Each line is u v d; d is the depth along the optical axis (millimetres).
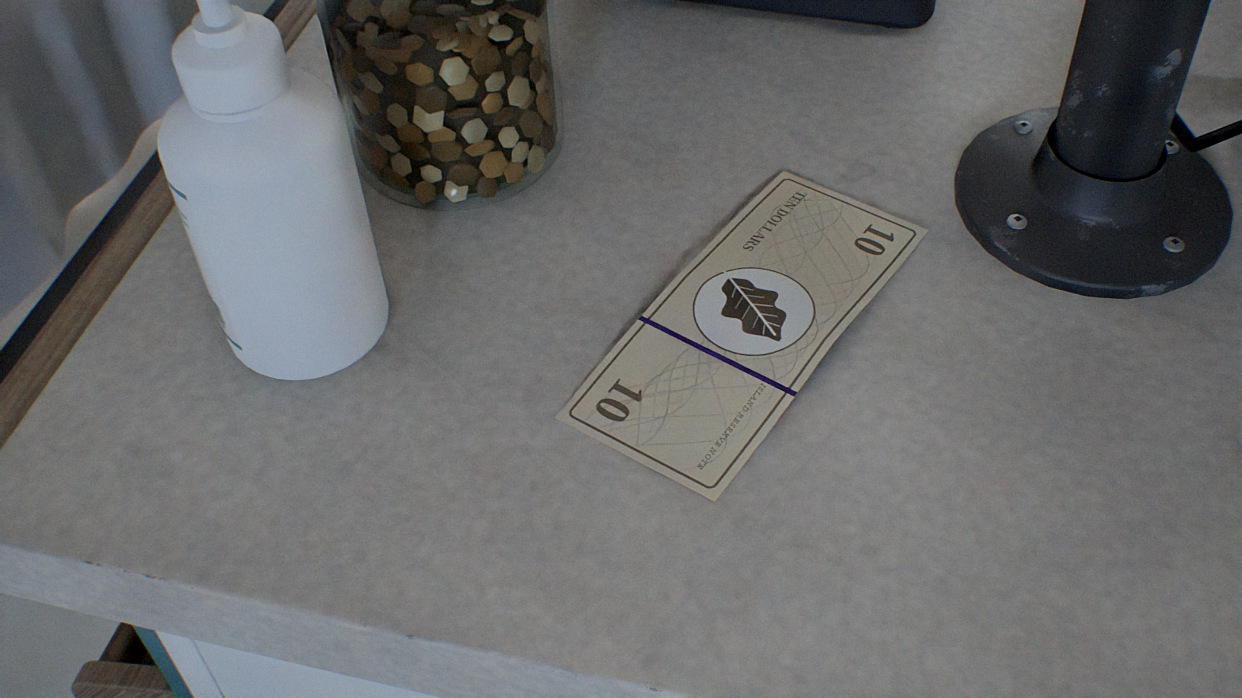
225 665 494
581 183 544
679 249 516
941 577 414
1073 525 426
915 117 568
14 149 755
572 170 549
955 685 389
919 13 594
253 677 495
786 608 408
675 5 629
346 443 455
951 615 405
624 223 527
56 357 486
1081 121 485
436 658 410
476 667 408
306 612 411
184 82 397
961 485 438
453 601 412
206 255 432
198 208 414
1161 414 456
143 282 511
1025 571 415
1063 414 457
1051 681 389
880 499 435
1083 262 495
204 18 389
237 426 461
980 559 418
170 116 417
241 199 407
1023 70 589
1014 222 506
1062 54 597
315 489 442
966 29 611
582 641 402
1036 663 393
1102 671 391
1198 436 449
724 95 581
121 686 663
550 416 461
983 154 539
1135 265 494
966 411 459
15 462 453
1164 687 387
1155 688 387
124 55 857
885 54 599
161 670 516
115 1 833
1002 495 435
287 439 457
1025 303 493
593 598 412
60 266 851
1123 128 477
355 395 470
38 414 467
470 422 460
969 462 444
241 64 390
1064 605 406
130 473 449
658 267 510
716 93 582
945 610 406
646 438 452
